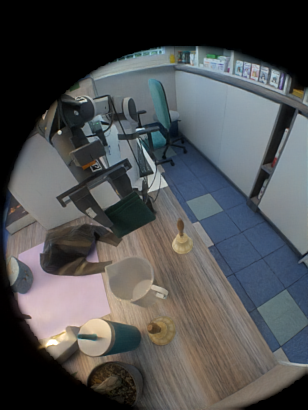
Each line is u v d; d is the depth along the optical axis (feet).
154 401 1.164
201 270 1.859
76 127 0.798
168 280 1.803
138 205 1.005
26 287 1.672
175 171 6.920
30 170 1.555
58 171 1.746
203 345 1.437
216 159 6.350
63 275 1.832
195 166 7.092
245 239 4.921
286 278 4.190
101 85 5.497
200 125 6.369
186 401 1.167
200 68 4.823
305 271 4.271
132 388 1.018
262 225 5.203
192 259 1.940
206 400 1.168
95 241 2.115
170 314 1.603
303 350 3.179
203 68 4.698
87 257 1.978
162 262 1.927
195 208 5.685
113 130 4.101
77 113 0.792
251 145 4.404
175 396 1.194
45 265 1.716
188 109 6.666
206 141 6.473
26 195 1.723
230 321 1.550
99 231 2.119
